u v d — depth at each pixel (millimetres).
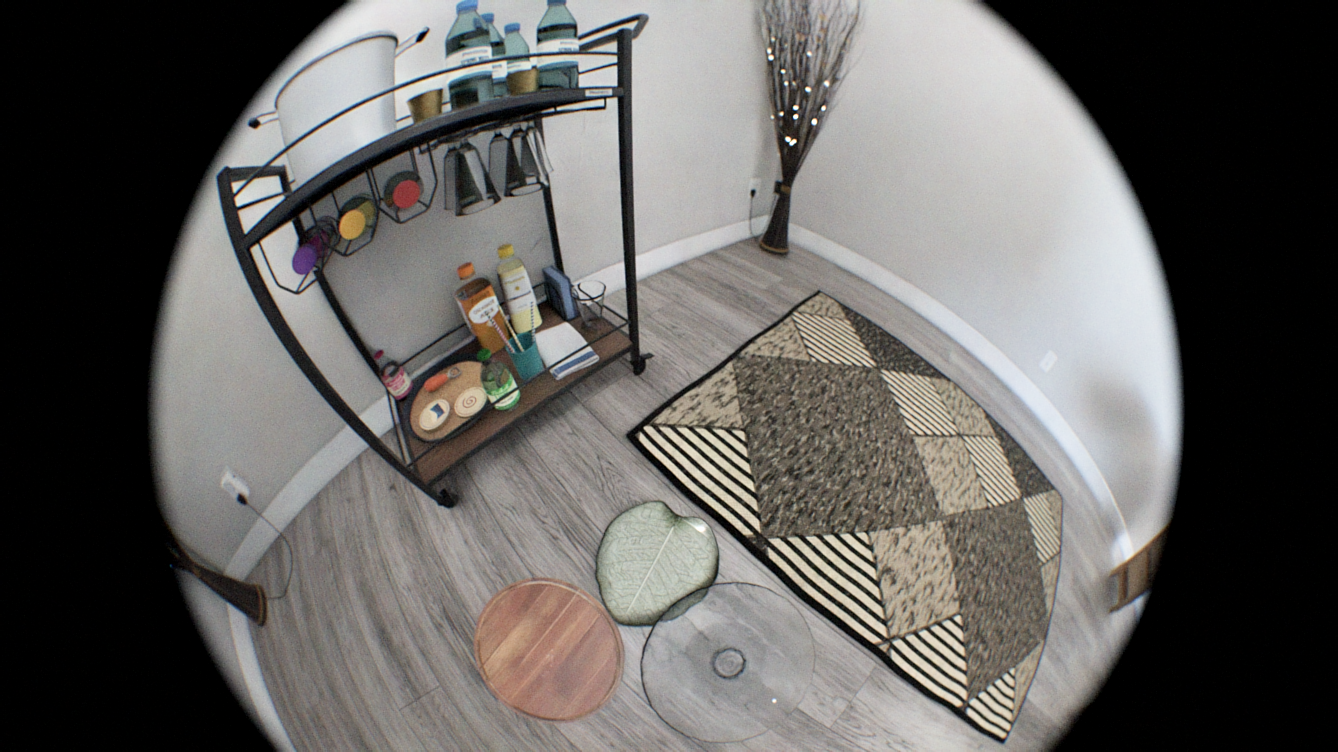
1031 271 654
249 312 244
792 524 657
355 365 606
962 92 389
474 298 645
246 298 220
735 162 1183
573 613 528
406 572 537
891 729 322
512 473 728
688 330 1070
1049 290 603
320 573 458
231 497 264
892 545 606
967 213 797
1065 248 418
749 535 644
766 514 673
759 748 357
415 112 195
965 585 504
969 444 782
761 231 1685
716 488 713
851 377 948
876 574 568
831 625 516
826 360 992
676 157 975
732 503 690
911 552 589
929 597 509
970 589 493
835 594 551
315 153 129
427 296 693
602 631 510
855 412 857
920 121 675
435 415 633
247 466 333
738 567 609
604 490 713
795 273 1390
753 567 608
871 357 1018
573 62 289
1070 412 679
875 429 820
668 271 1330
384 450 430
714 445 783
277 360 375
